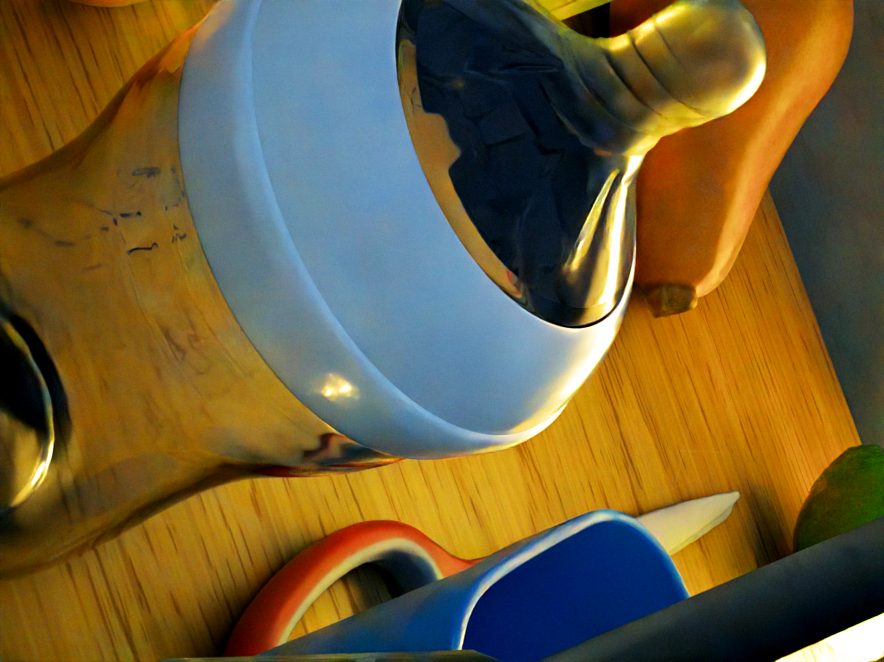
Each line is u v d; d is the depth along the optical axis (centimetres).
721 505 48.0
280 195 20.7
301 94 20.8
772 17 48.5
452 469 39.9
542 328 21.8
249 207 20.8
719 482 49.8
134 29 36.0
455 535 39.2
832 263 60.7
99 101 34.5
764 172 48.9
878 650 49.0
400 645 21.9
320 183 20.6
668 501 47.2
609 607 26.3
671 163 48.0
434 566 36.3
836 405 57.9
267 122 20.8
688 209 47.5
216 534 33.3
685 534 45.9
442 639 21.3
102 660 30.1
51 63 33.7
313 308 20.8
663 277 47.7
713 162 47.8
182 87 22.0
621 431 46.4
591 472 44.5
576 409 44.9
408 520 38.0
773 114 48.7
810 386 56.7
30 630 29.1
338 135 20.6
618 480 45.5
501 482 41.2
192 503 33.0
